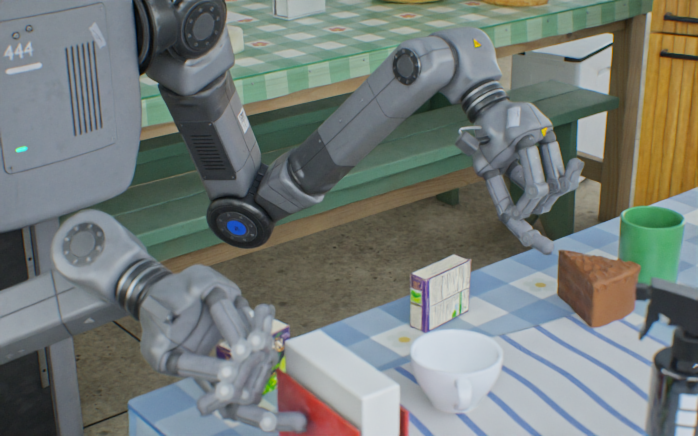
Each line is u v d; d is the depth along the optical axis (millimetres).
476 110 1480
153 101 2392
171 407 1250
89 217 1170
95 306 1224
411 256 3446
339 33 2875
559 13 3105
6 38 1288
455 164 3242
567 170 1447
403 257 3440
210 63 1551
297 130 3464
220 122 1609
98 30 1377
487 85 1481
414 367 1220
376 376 1060
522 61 3878
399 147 3017
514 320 1432
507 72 5375
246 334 1081
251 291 3235
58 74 1348
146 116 2391
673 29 2898
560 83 3572
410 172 3137
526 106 1452
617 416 1223
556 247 1638
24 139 1339
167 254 2704
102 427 2593
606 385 1283
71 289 1239
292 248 3510
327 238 3579
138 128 1481
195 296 1096
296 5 3025
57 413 1733
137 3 1434
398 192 3462
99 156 1427
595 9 3192
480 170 1482
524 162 1435
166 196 2702
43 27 1316
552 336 1390
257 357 1074
